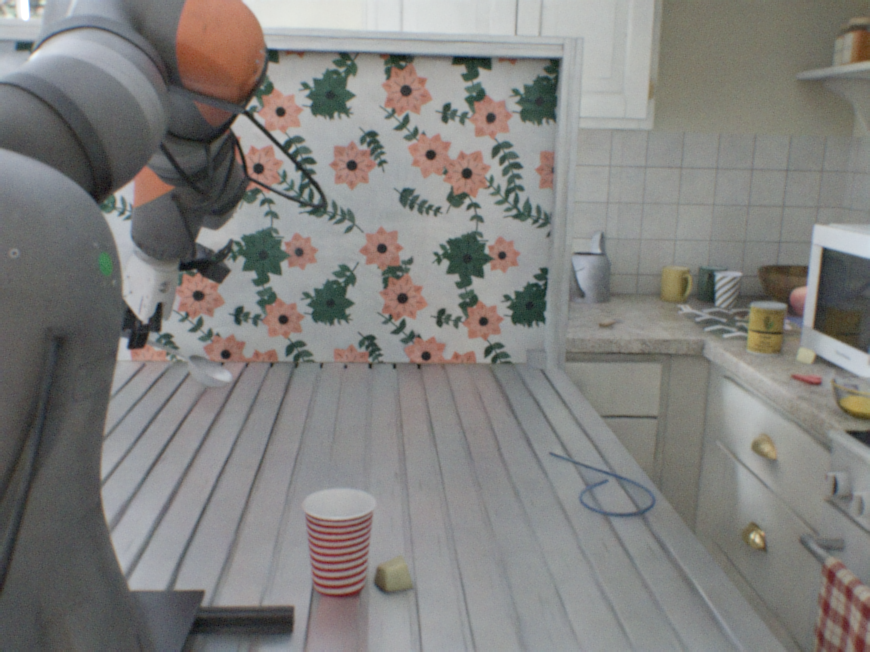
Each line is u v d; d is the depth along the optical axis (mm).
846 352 1787
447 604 939
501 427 1518
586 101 2256
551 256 1872
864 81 2489
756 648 872
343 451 1384
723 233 2680
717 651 865
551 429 1552
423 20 2195
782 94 2608
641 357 2130
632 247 2674
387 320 1904
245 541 1071
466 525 1131
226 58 948
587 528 1132
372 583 979
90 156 766
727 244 2688
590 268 2497
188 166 1173
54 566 680
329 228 1853
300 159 1818
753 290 2724
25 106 737
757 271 2712
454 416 1572
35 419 574
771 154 2637
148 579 975
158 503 1173
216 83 967
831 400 1616
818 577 1474
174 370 1824
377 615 914
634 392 2126
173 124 1069
